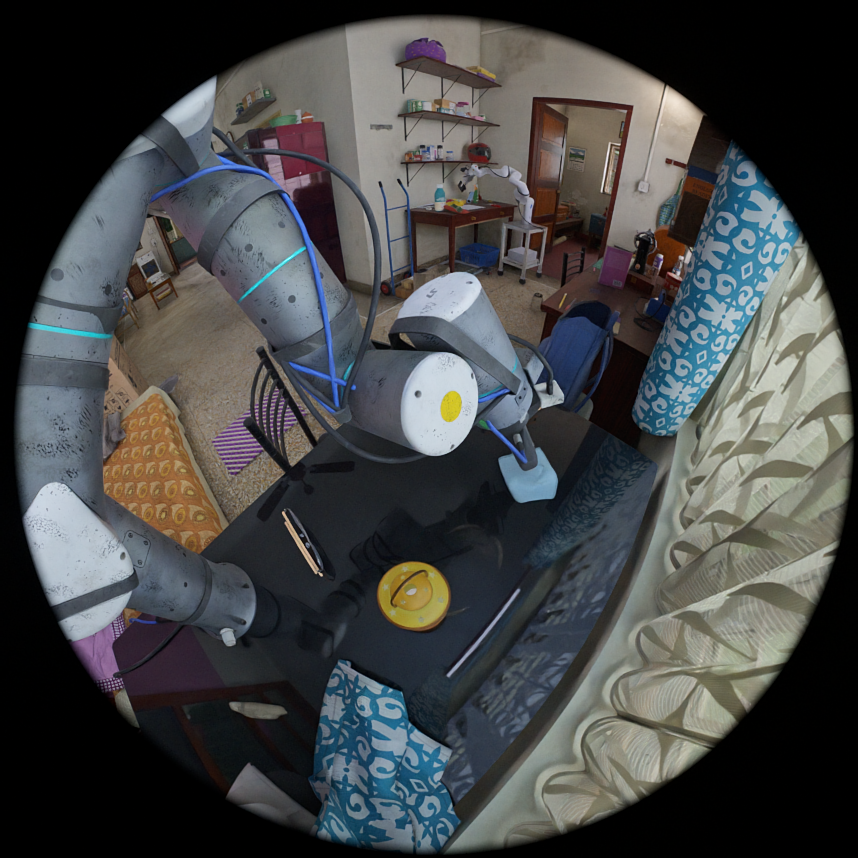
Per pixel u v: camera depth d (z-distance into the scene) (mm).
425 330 273
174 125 87
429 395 268
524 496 563
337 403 325
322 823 119
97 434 142
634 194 1768
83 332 107
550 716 319
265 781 224
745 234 247
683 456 589
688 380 487
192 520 914
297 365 298
